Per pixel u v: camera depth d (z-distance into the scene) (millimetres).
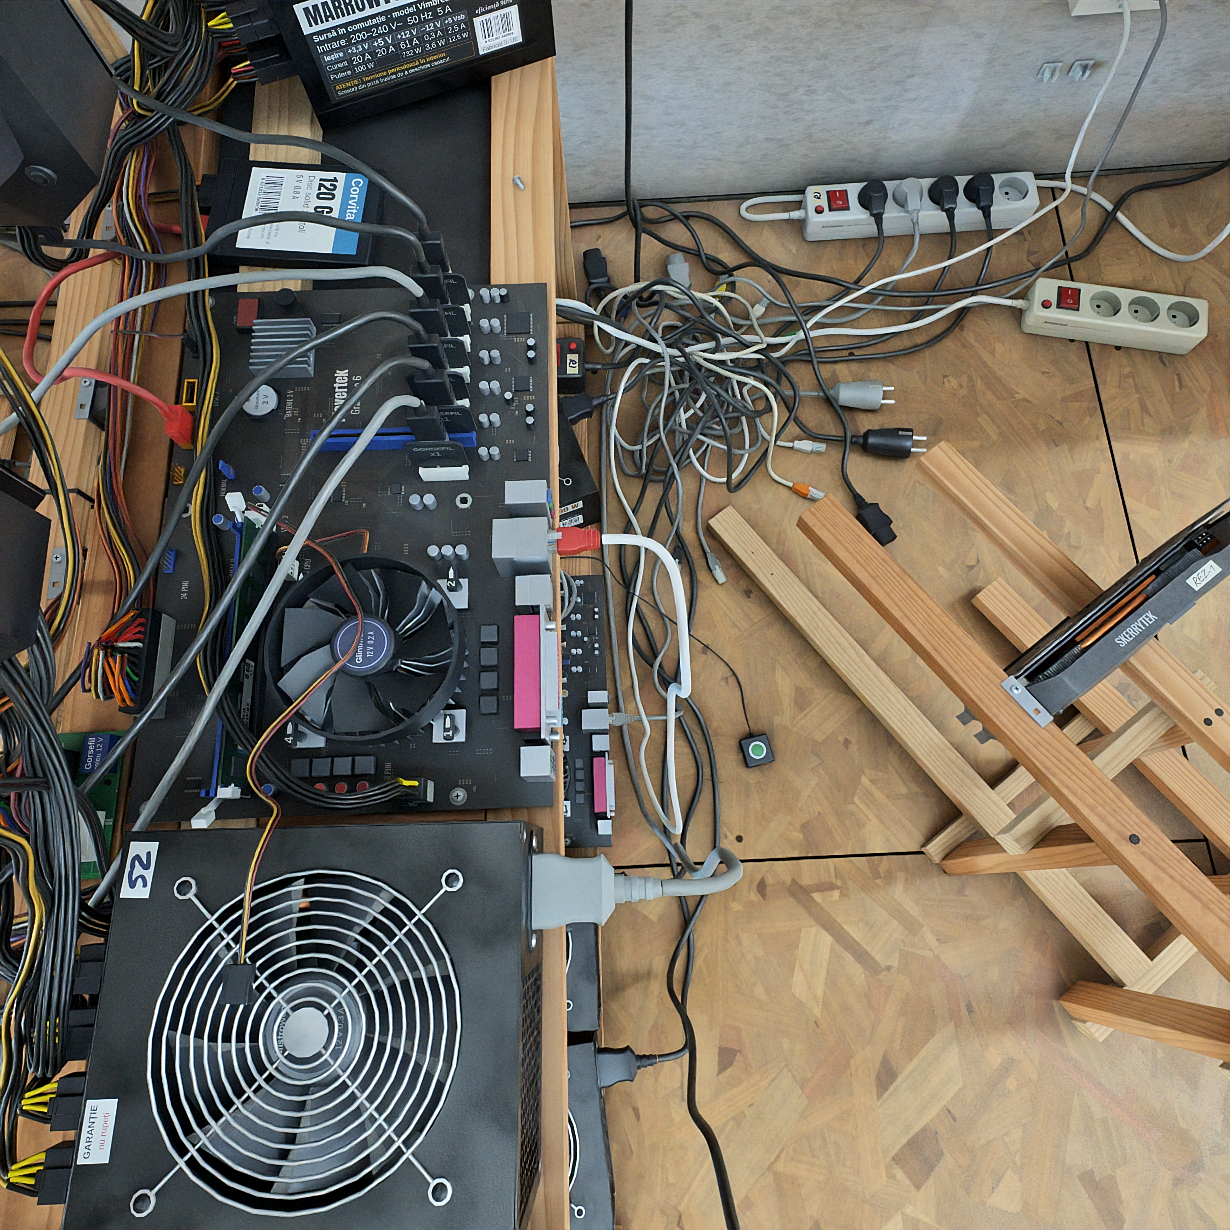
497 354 487
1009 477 1062
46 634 343
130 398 491
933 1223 842
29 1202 387
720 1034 890
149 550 473
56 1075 401
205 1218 309
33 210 241
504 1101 318
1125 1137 861
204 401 478
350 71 524
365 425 484
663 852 942
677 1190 852
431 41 526
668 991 827
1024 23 966
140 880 341
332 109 542
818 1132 865
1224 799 905
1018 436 1078
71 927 333
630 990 903
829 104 1050
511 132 550
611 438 1023
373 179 419
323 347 499
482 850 343
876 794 956
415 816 431
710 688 993
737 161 1125
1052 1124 865
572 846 905
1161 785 920
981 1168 855
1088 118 960
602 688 953
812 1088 876
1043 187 1182
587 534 435
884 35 968
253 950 331
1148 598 628
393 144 574
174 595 457
